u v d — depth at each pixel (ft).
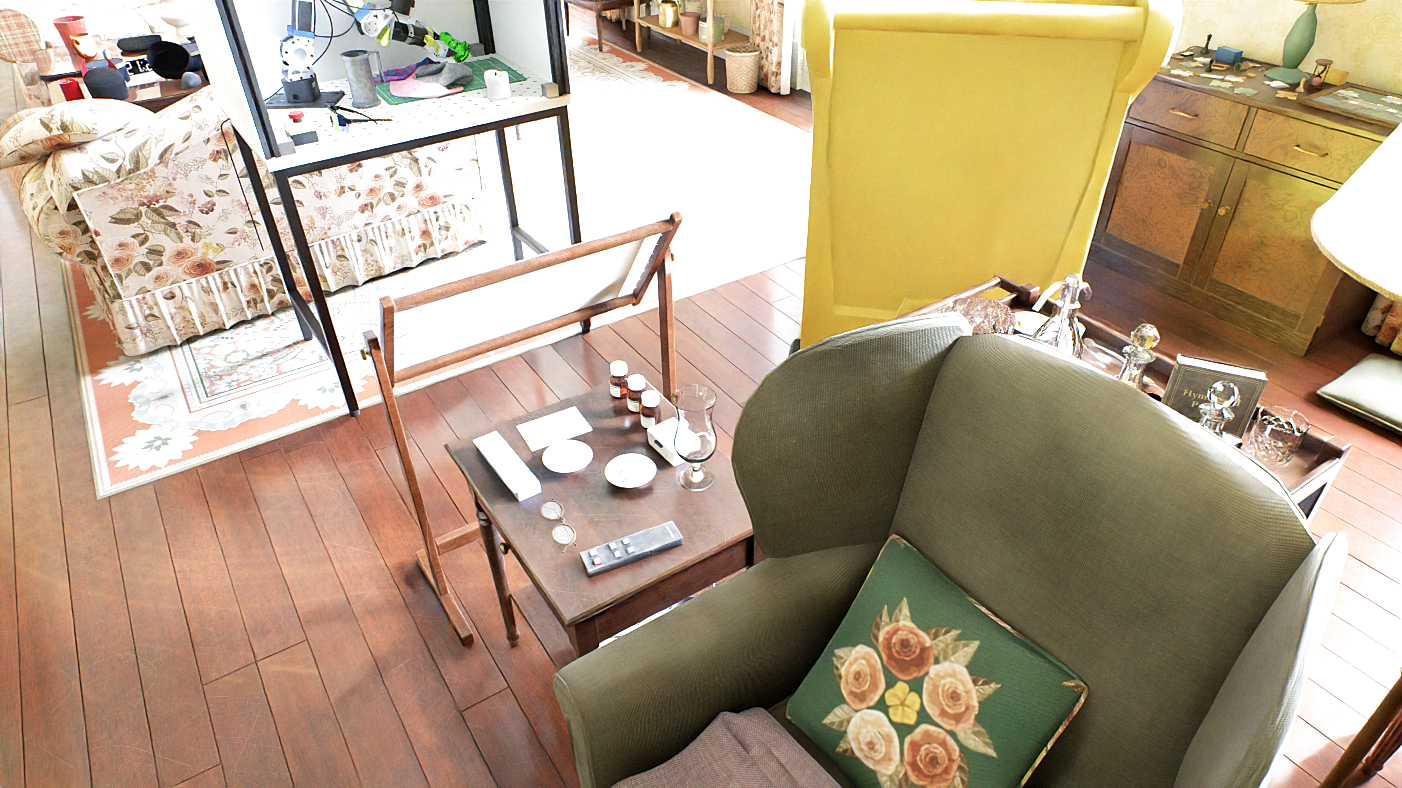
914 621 4.343
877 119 7.494
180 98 13.707
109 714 6.547
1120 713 3.793
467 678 6.757
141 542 7.963
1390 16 9.516
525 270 5.817
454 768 6.164
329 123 8.393
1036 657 4.003
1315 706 6.468
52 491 8.528
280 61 9.107
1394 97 9.378
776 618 4.708
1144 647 3.624
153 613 7.307
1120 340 6.135
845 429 4.372
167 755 6.273
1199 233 10.578
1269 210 9.844
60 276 12.021
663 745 4.740
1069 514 3.796
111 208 9.450
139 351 10.270
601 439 5.842
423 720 6.471
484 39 10.069
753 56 17.462
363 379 9.940
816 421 4.304
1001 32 6.538
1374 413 8.980
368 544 7.906
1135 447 3.556
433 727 6.424
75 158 9.114
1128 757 3.826
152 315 10.231
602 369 10.069
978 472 4.159
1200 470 3.381
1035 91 7.099
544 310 6.786
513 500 5.382
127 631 7.161
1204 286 10.752
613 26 22.235
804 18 6.669
